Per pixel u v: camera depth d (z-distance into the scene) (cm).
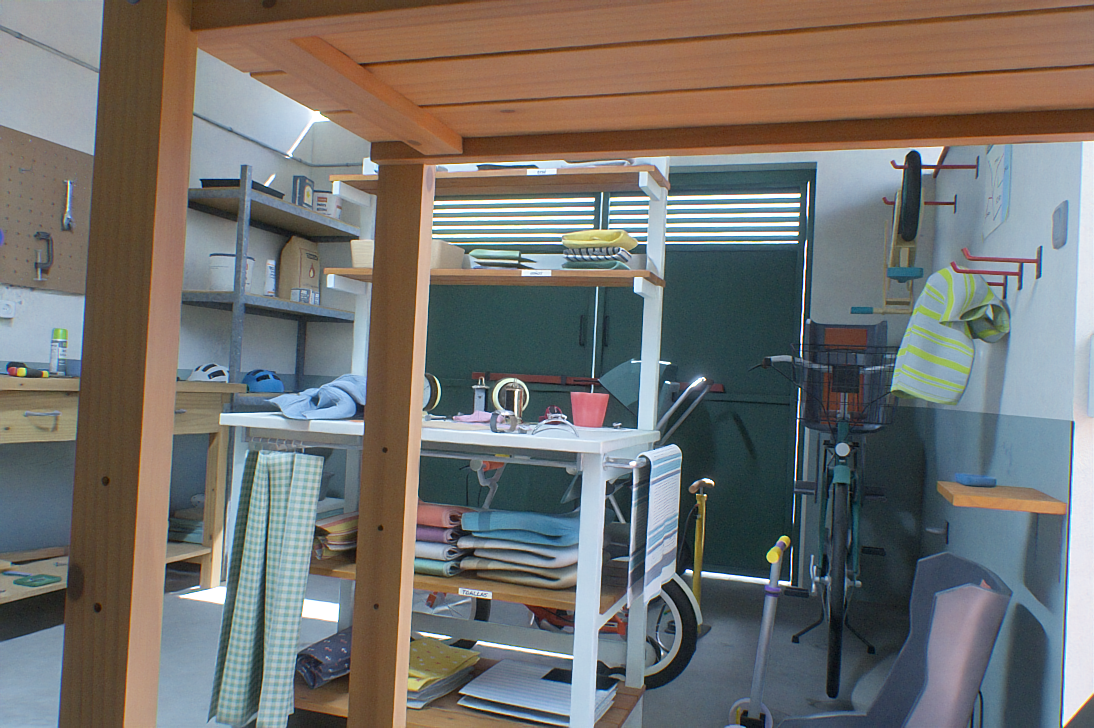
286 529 209.2
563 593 206.0
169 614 334.8
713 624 360.9
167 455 49.1
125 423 47.6
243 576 210.6
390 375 77.6
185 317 430.7
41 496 356.7
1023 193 207.7
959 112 61.2
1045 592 169.4
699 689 281.0
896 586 413.2
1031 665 178.2
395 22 46.7
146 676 48.3
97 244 48.7
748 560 453.1
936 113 61.6
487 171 242.9
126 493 47.4
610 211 483.9
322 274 521.5
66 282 360.8
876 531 417.0
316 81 57.5
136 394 47.4
